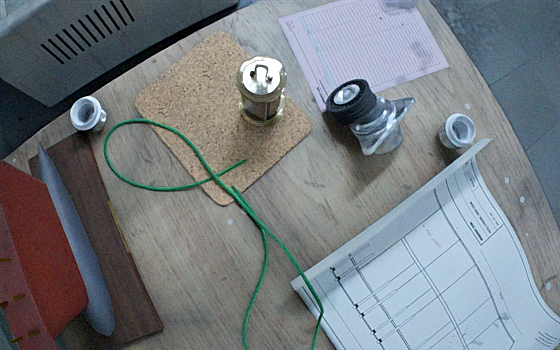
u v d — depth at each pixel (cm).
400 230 47.3
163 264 46.6
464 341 46.0
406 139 49.2
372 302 46.4
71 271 36.4
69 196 42.1
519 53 137.4
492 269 46.3
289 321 46.2
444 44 51.1
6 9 39.9
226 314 46.1
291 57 50.1
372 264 47.1
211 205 47.6
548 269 47.6
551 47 138.8
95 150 48.0
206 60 49.3
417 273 46.8
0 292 25.9
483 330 46.3
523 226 48.2
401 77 50.1
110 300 40.6
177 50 49.9
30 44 40.0
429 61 50.5
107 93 49.0
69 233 39.2
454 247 47.2
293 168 48.4
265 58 39.2
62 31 41.9
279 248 47.2
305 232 47.5
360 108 43.9
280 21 50.5
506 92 134.8
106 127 48.4
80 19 42.1
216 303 46.2
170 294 46.2
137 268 46.5
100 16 43.9
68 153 46.3
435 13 51.7
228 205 47.7
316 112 49.3
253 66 38.9
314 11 50.9
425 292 46.0
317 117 49.2
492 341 46.0
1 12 35.4
